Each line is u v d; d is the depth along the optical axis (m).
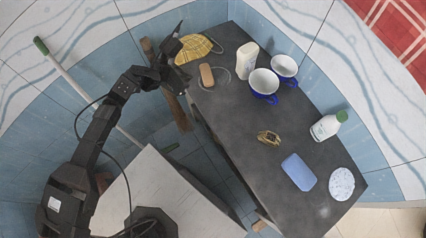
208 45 0.674
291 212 0.460
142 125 1.164
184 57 0.644
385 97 0.308
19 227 0.630
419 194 0.258
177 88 0.461
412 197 0.285
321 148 0.530
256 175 0.505
